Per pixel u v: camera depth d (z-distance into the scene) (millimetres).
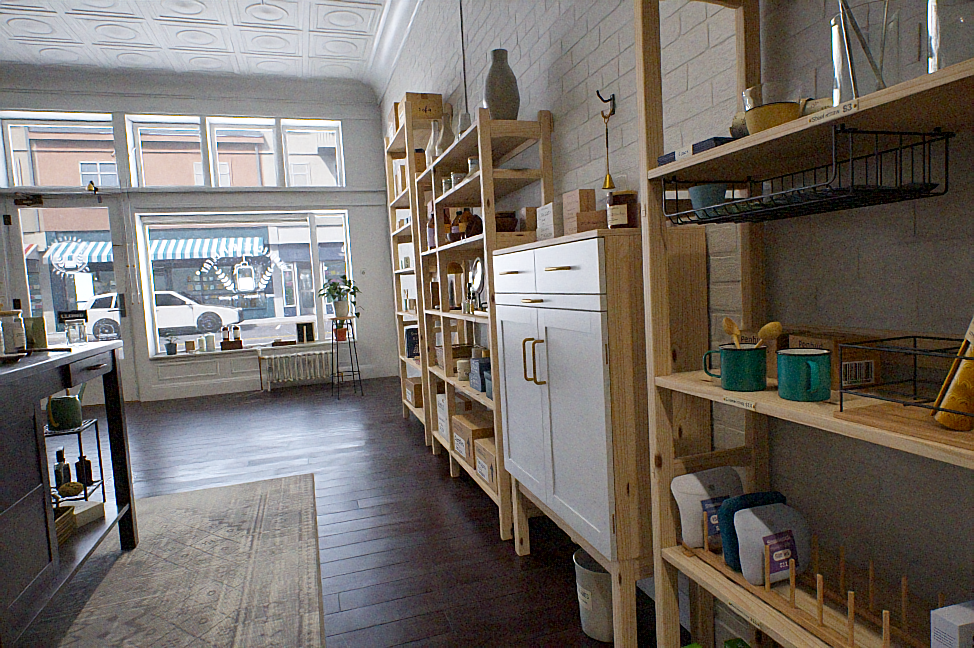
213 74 5946
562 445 1724
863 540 1154
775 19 1258
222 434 4468
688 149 1096
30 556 1690
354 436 4187
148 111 5949
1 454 1578
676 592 1295
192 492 3168
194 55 5472
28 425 1741
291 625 1856
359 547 2396
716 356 1523
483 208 2288
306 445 4016
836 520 1207
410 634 1781
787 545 1089
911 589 1064
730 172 1183
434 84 4181
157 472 3585
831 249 1170
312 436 4254
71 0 4355
